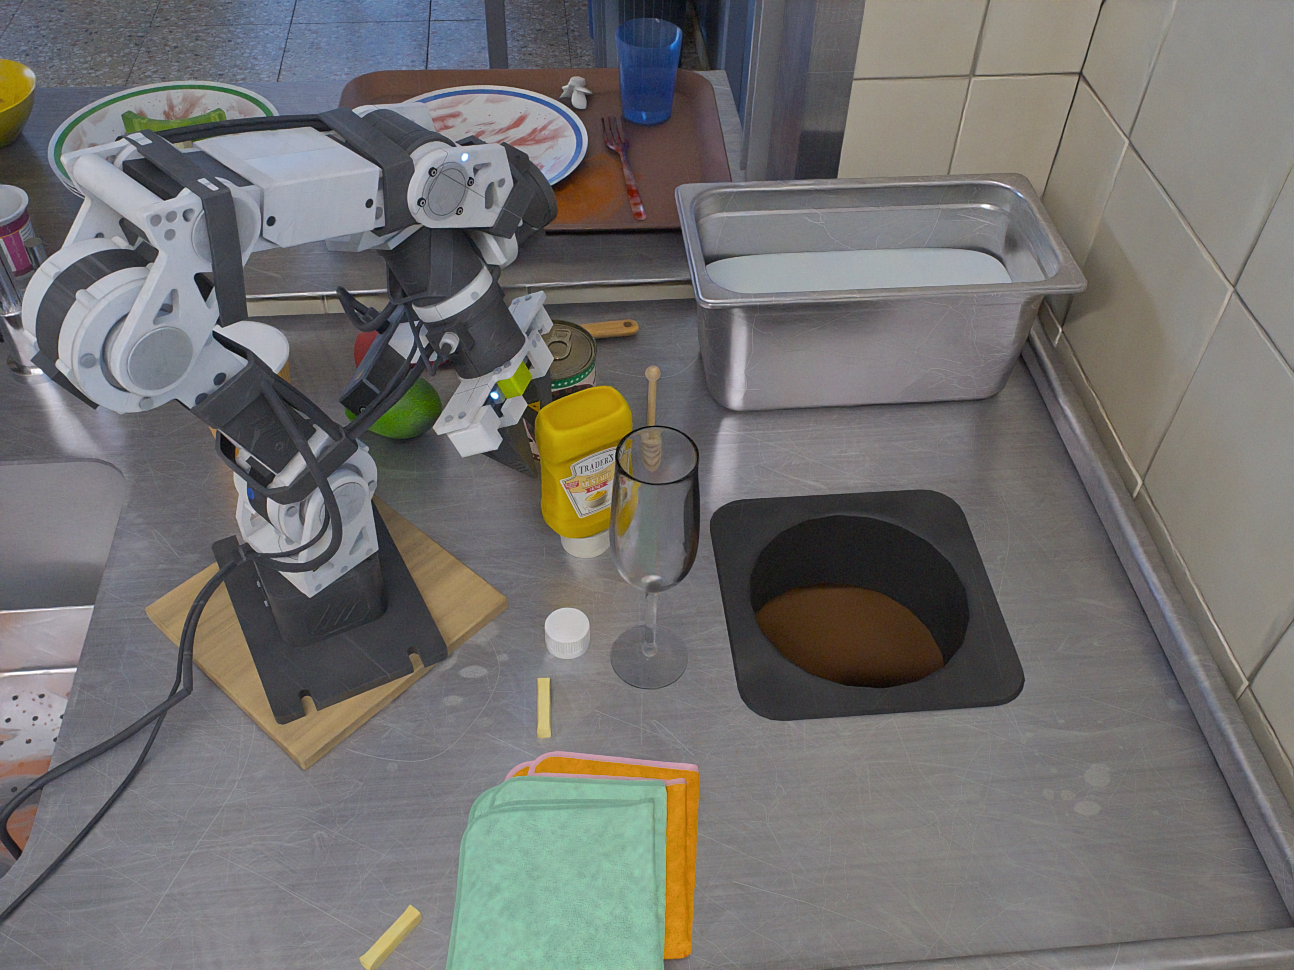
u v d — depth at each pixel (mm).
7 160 1292
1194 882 776
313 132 699
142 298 598
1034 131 1111
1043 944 745
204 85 1347
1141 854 789
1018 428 1069
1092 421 1085
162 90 1340
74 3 3528
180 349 626
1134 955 712
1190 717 863
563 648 877
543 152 1301
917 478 1023
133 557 945
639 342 1141
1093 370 1078
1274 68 794
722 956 736
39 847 775
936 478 1024
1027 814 807
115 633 894
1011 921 755
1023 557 964
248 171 636
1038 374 1097
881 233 1103
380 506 969
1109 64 1018
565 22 3511
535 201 807
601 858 762
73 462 1022
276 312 1179
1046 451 1050
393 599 893
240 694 843
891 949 741
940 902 763
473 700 860
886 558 1018
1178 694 876
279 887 760
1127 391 1018
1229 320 861
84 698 854
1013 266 1081
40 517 1063
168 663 876
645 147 1326
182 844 779
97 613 905
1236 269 850
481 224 755
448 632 884
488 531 971
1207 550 906
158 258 596
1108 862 784
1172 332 940
